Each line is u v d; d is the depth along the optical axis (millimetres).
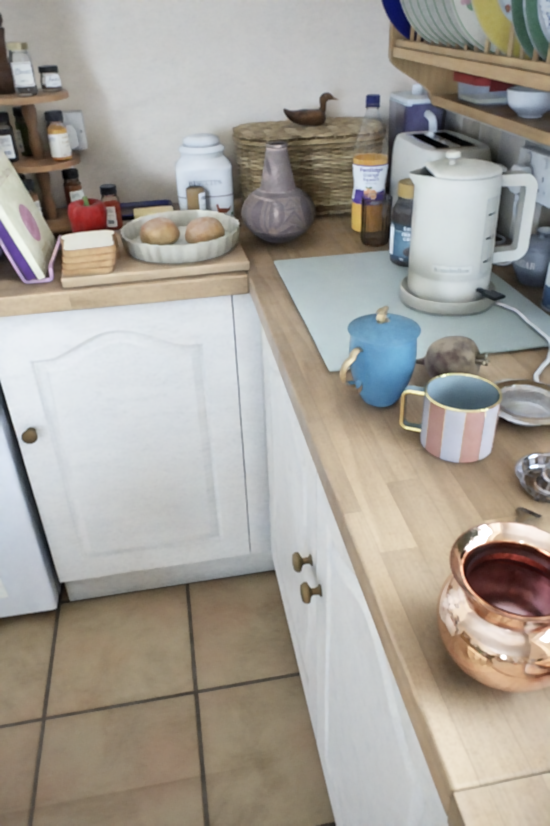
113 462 1518
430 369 911
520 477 748
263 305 1189
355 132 1540
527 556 530
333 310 1142
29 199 1419
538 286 1220
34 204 1440
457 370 887
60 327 1328
